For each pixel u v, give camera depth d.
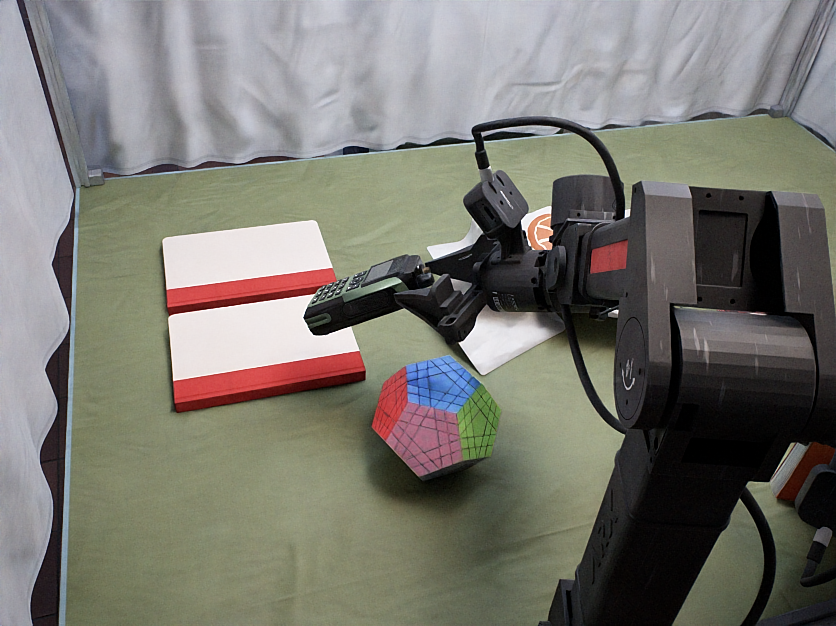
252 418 0.839
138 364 0.886
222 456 0.799
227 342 0.899
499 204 0.660
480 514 0.767
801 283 0.346
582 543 0.751
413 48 1.197
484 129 0.636
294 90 1.165
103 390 0.854
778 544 0.765
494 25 1.206
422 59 1.205
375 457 0.811
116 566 0.700
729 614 0.706
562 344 0.959
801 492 0.631
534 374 0.917
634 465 0.395
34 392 0.769
